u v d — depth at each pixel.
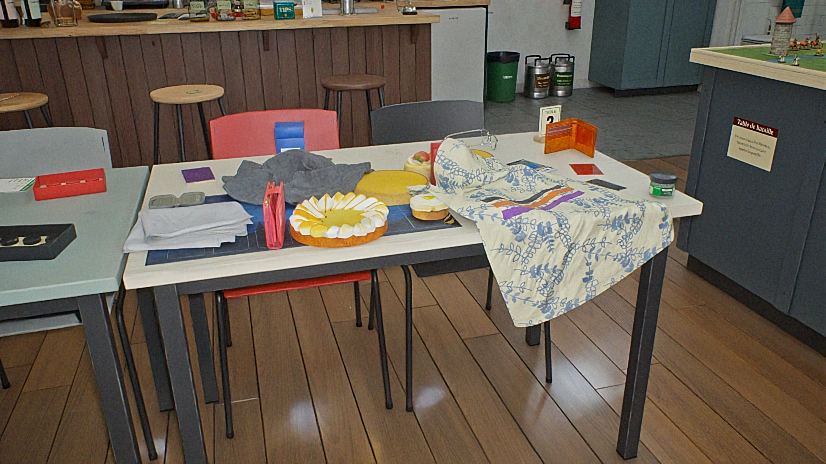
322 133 2.120
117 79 3.370
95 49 3.291
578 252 1.395
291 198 1.440
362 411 1.956
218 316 1.753
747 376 2.096
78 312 1.629
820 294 2.135
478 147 1.890
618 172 1.658
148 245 1.242
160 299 1.226
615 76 6.106
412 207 1.380
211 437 1.860
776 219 2.271
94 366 1.239
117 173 1.701
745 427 1.873
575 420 1.908
